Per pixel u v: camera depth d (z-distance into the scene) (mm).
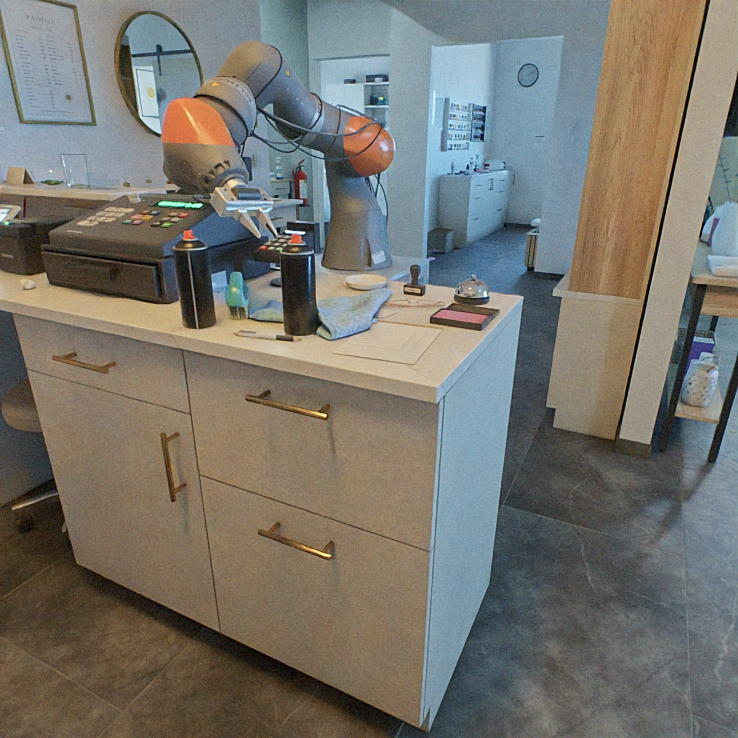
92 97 2575
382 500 977
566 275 2619
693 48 1882
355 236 1719
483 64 7547
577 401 2493
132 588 1493
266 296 1300
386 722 1264
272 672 1381
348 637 1152
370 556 1040
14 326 1924
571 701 1315
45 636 1477
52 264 1339
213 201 1023
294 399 989
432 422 873
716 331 3949
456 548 1149
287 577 1174
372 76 8717
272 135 5827
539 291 4987
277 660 1414
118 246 1258
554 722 1267
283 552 1151
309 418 988
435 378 853
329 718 1272
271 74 1331
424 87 5315
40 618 1532
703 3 1830
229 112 1179
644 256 2168
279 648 1279
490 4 4826
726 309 2093
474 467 1165
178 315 1152
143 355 1135
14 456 2009
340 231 1730
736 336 3848
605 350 2360
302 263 974
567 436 2511
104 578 1674
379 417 917
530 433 2535
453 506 1056
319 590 1141
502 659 1421
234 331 1036
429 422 876
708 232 2768
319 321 1083
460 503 1106
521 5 4724
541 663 1411
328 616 1158
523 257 6482
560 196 5106
